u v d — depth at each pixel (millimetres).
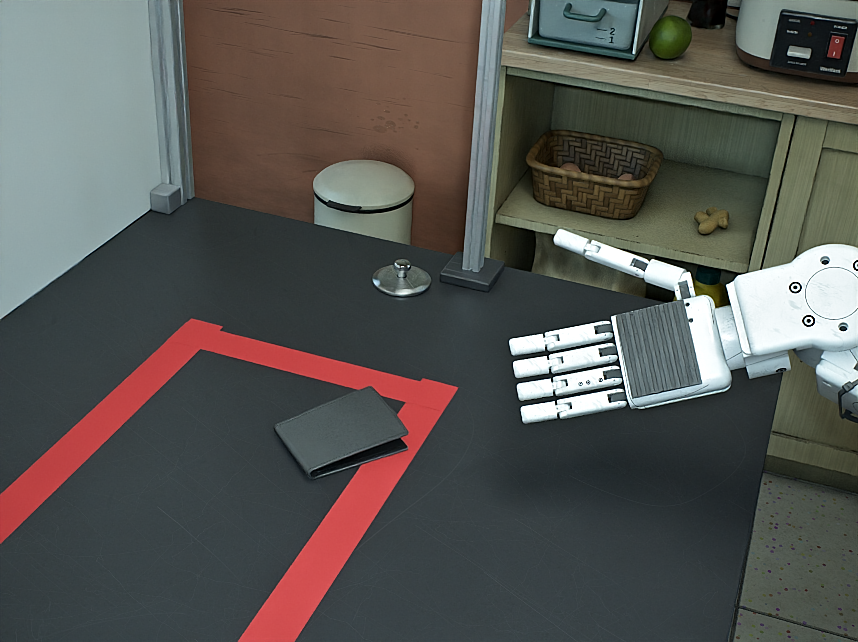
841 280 869
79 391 1116
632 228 2183
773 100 1895
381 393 1138
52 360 1158
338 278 1328
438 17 2525
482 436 1088
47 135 1221
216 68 2780
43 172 1229
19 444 1043
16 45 1142
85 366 1152
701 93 1930
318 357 1187
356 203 2528
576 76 1990
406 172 2741
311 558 938
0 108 1141
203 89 2821
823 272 875
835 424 2172
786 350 886
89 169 1307
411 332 1237
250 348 1194
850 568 2104
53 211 1261
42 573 909
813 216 1992
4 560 919
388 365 1181
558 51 2017
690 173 2414
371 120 2705
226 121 2844
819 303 870
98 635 858
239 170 2901
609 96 2446
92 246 1347
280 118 2787
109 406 1098
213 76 2794
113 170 1352
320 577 920
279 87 2746
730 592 930
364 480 1025
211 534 956
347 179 2572
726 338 916
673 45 1965
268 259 1357
